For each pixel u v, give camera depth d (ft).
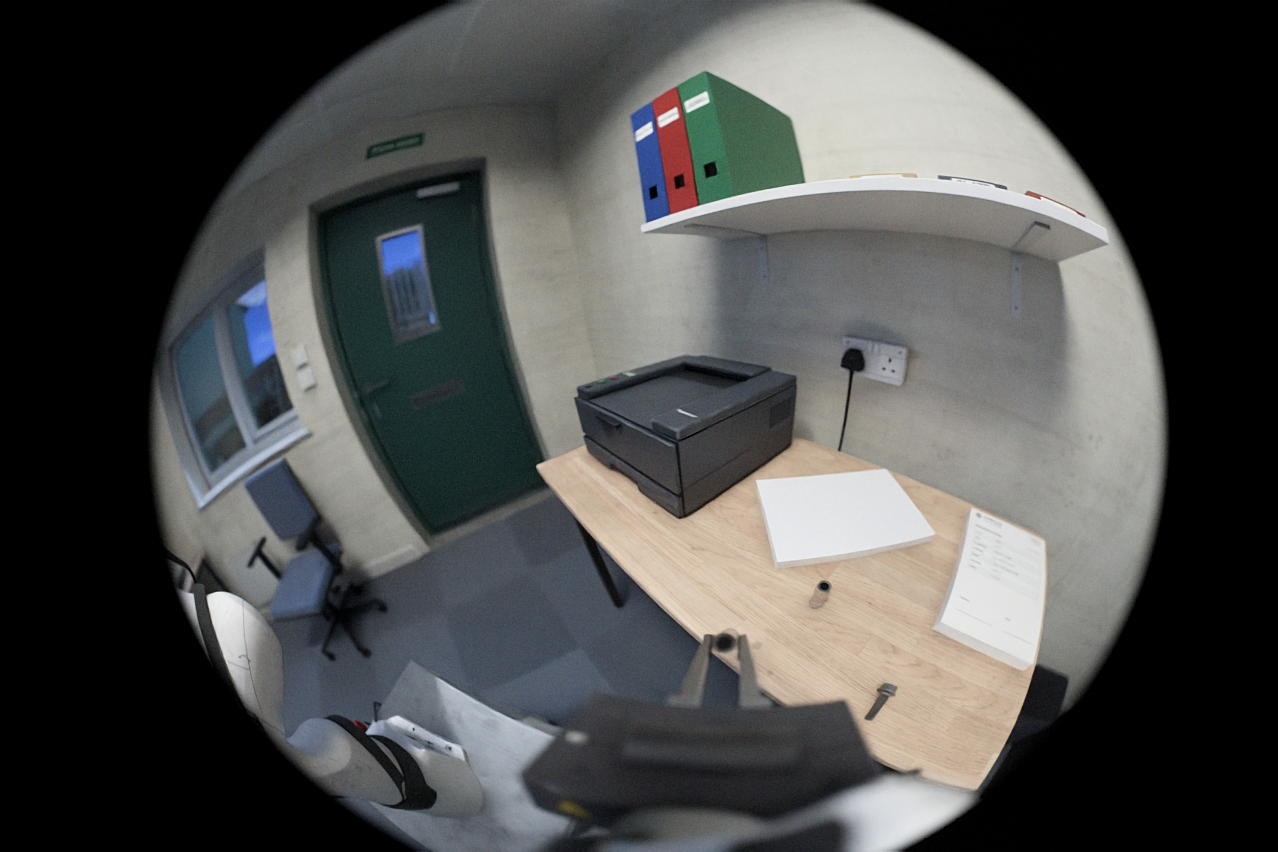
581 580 4.012
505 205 3.467
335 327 2.841
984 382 1.215
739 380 2.244
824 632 0.975
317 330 2.369
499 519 5.360
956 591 0.837
